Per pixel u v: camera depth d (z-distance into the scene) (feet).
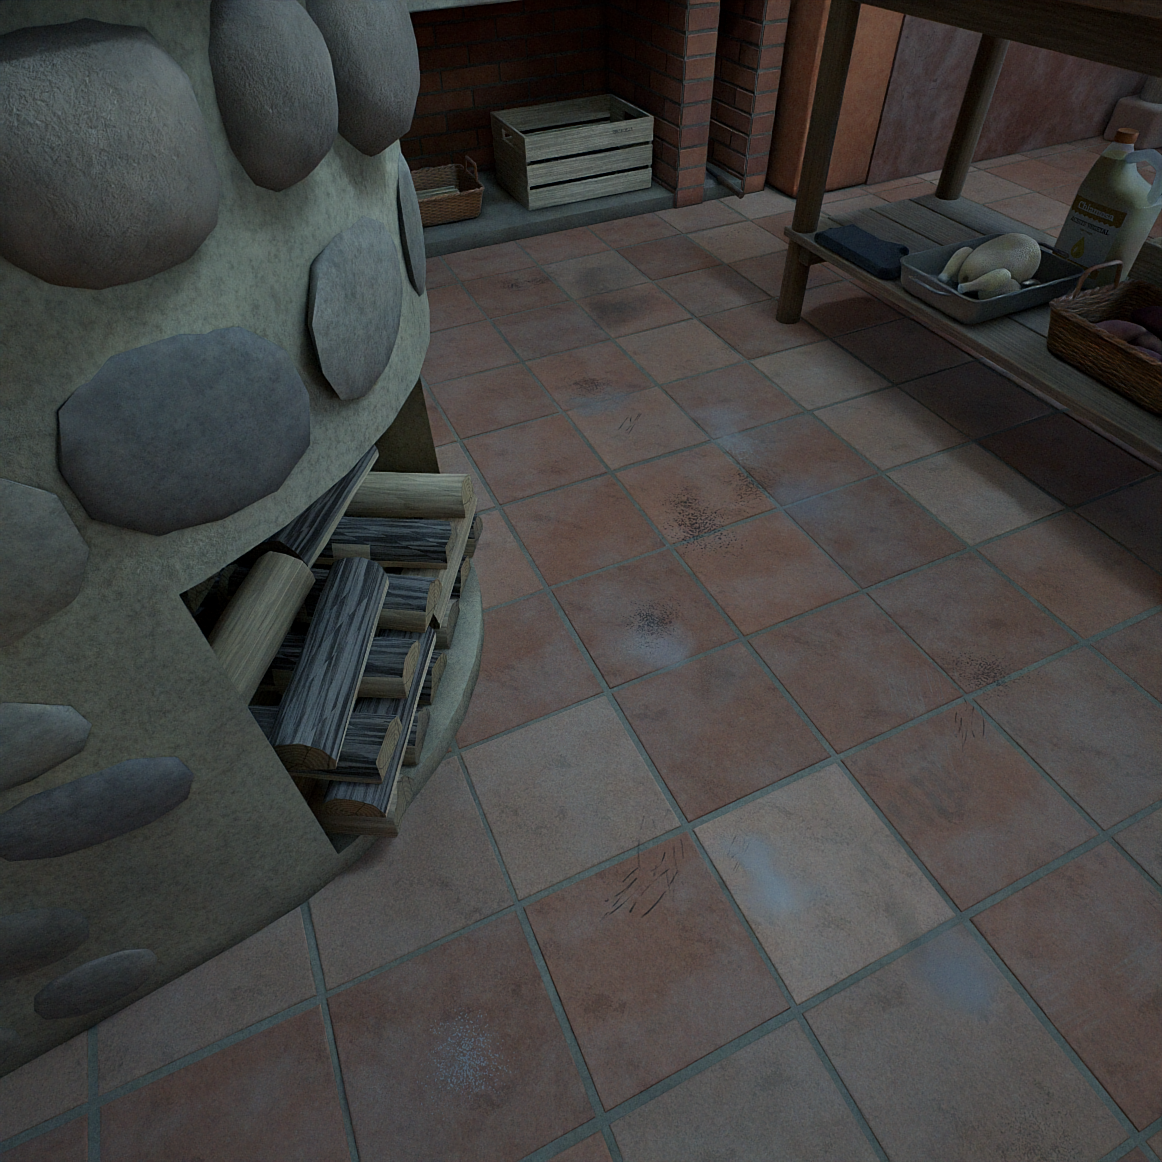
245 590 3.625
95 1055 3.141
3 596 1.867
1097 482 5.544
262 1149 2.903
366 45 2.076
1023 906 3.468
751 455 5.857
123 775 2.435
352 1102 3.000
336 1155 2.885
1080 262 5.750
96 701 2.232
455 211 8.651
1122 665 4.398
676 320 7.376
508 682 4.407
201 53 1.698
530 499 5.547
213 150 1.797
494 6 8.799
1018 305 5.467
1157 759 3.971
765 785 3.917
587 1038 3.136
